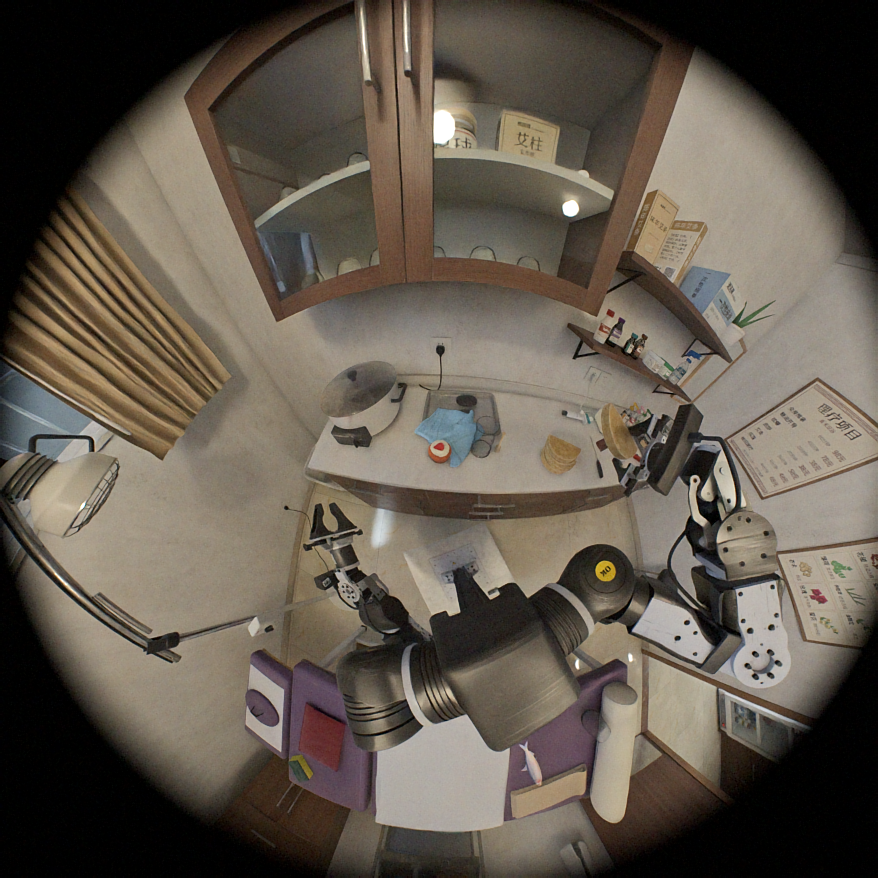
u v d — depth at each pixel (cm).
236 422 49.1
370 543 109.4
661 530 68.5
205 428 29.4
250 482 58.9
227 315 27.0
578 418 72.4
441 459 55.3
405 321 56.0
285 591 60.6
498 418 68.8
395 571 98.7
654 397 62.1
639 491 108.6
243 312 31.3
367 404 50.1
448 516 113.0
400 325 57.3
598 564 12.2
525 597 13.9
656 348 39.1
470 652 6.9
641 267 12.9
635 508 108.7
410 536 116.3
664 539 62.1
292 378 74.9
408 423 68.8
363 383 54.0
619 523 111.1
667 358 39.5
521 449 63.5
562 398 79.6
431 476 56.8
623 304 32.3
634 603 6.6
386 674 5.7
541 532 117.5
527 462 60.4
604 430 25.6
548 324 51.0
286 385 79.1
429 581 63.5
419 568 67.2
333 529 110.9
